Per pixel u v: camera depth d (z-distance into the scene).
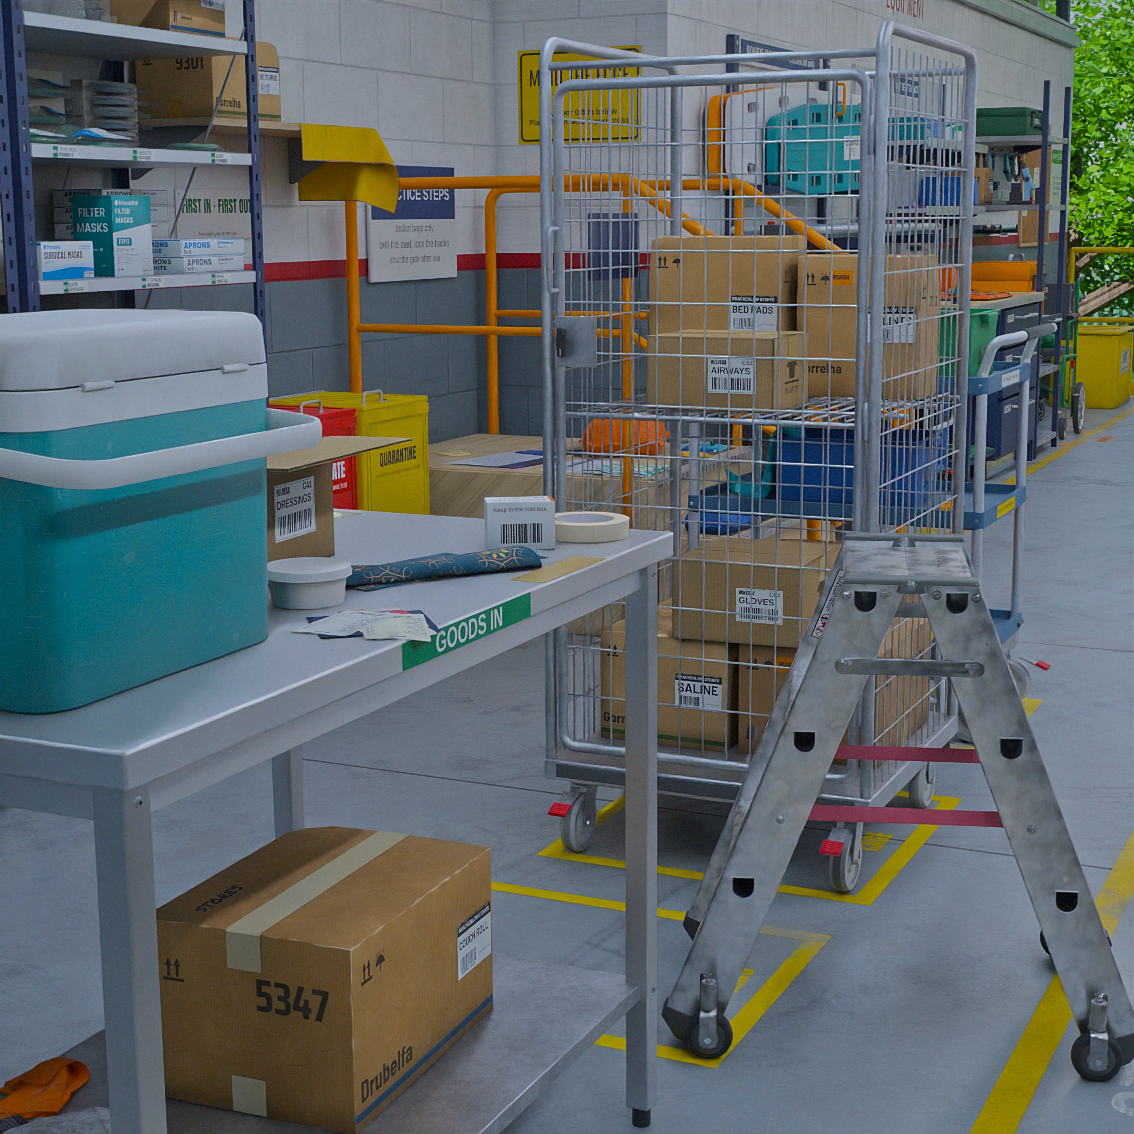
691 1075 2.911
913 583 2.817
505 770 4.523
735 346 3.683
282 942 2.250
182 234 5.376
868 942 3.438
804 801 2.907
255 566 1.919
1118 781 4.401
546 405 3.759
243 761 1.750
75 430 1.648
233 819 4.168
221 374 1.834
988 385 4.531
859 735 3.806
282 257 5.848
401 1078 2.361
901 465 4.823
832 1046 3.009
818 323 3.994
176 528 1.793
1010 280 10.155
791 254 4.027
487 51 6.958
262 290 4.936
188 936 2.302
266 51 5.233
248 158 4.839
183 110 5.057
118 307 5.118
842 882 3.648
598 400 7.061
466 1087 2.383
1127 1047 2.900
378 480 5.548
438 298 6.757
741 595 3.842
